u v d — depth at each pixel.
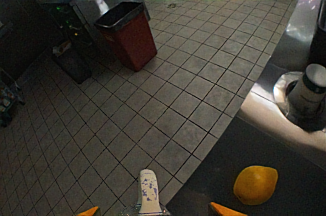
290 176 0.256
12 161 1.757
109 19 1.630
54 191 1.379
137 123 1.527
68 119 1.812
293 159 0.269
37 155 1.675
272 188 0.218
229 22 1.930
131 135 1.479
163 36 2.101
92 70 2.153
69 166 1.483
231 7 2.102
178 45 1.928
